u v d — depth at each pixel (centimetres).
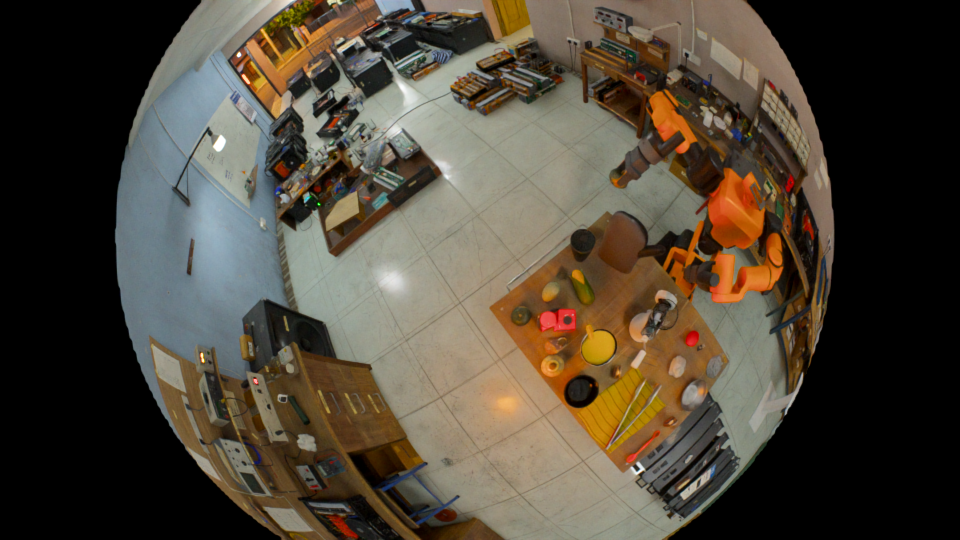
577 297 98.4
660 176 196.7
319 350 188.6
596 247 104.7
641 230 71.6
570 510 98.5
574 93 265.3
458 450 147.4
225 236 184.7
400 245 233.9
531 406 152.5
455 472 138.4
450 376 175.4
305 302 236.4
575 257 100.0
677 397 66.8
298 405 102.3
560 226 203.6
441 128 288.3
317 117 415.0
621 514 76.9
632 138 220.7
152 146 59.5
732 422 77.7
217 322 122.8
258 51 456.6
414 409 168.9
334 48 506.8
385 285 220.6
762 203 43.0
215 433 46.5
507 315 102.8
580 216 202.6
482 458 141.0
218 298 138.0
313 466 82.8
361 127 327.6
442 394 170.4
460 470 138.7
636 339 83.3
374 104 361.2
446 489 131.1
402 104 336.3
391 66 418.6
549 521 96.3
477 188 238.7
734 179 58.9
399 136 281.4
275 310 161.7
